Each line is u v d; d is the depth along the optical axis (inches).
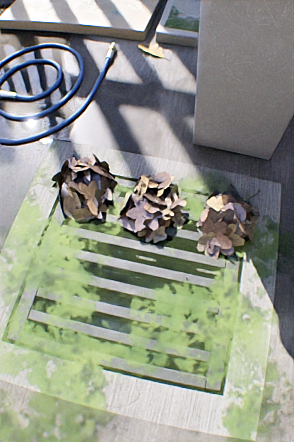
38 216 27.22
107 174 28.45
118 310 24.08
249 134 28.20
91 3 40.04
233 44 21.38
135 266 25.61
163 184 27.89
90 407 20.96
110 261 25.74
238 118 26.99
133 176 29.22
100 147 30.59
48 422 20.39
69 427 20.32
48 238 26.36
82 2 40.17
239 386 21.78
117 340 23.13
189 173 29.51
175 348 22.90
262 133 27.74
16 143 30.53
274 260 26.04
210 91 25.31
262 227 27.32
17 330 23.16
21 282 24.69
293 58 21.09
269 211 28.02
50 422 20.40
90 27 37.86
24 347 22.57
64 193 27.35
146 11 39.21
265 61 21.88
